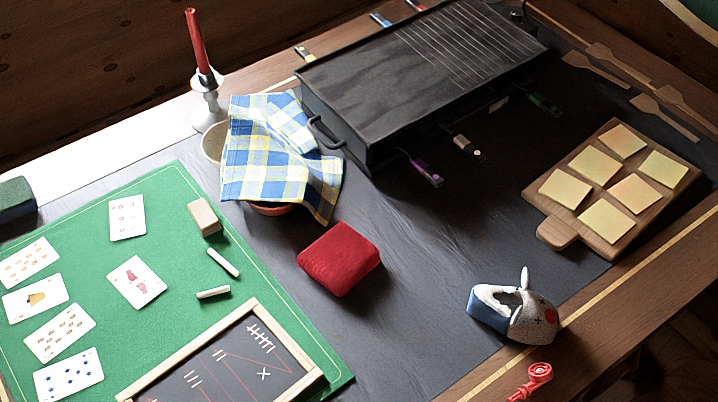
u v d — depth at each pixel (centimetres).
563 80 135.8
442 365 96.8
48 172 119.8
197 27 111.2
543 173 120.0
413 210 114.6
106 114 172.0
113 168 120.4
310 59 129.5
